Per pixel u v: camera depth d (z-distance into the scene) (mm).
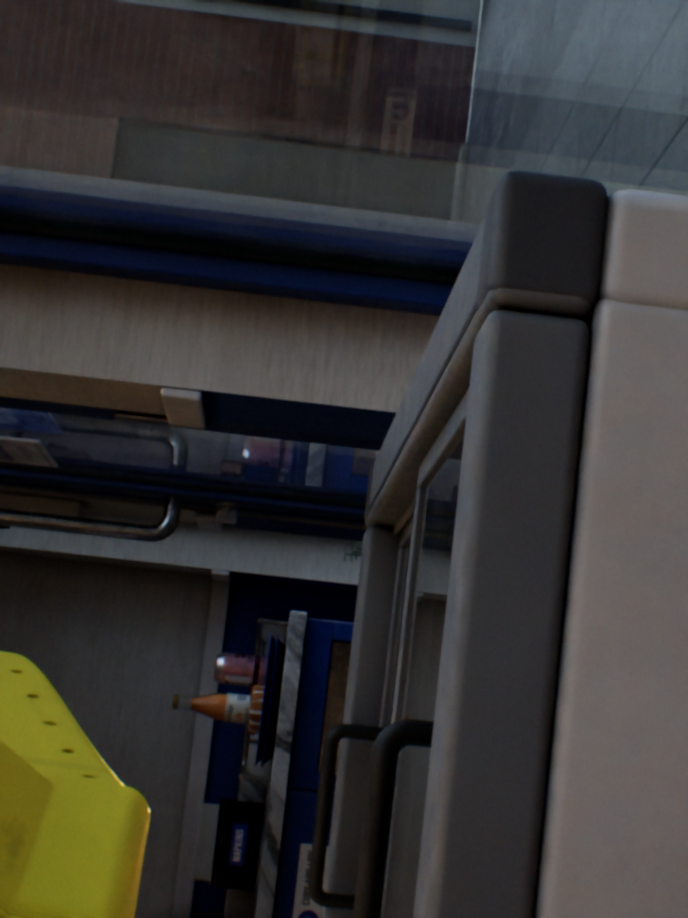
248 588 4613
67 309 2049
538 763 906
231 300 2066
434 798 911
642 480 928
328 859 1918
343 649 4064
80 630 4566
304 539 4440
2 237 2003
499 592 915
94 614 4573
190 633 4587
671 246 944
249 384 2056
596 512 924
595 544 922
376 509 1831
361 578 1931
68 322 2048
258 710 4157
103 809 226
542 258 937
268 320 2067
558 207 941
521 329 932
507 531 919
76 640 4562
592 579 919
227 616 4600
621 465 928
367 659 1916
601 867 902
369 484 1962
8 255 2005
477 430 927
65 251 2007
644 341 937
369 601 1924
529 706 909
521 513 920
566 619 920
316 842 1852
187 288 2064
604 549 922
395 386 2070
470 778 902
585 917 898
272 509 3163
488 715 907
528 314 936
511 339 931
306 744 4026
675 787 910
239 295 2068
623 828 905
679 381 936
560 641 922
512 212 939
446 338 1177
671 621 920
